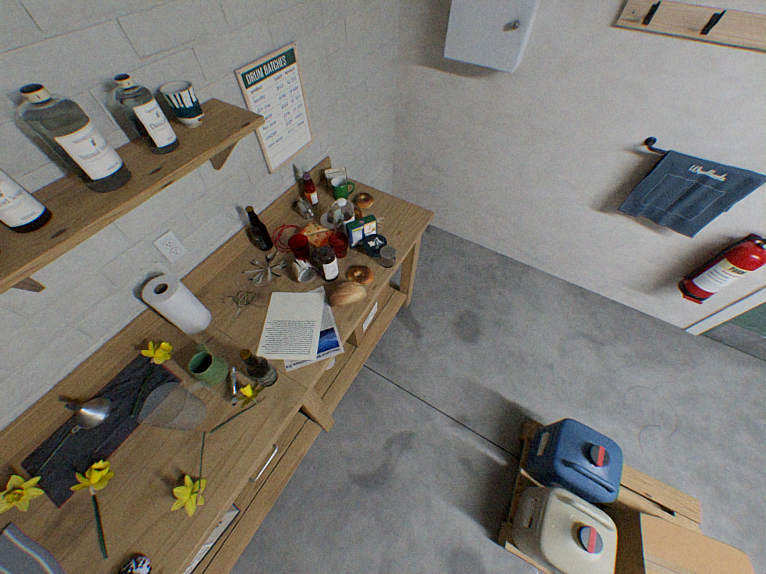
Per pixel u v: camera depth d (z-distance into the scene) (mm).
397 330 2106
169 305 977
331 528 1500
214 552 1308
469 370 1949
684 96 1318
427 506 1551
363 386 1890
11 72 619
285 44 1135
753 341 1925
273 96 1170
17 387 861
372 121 1879
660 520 1209
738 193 1383
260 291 1246
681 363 1979
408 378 1919
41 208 646
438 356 2001
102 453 916
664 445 1710
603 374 1936
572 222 1988
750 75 1184
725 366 1968
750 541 1477
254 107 1119
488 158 1976
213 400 1004
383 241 1321
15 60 617
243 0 941
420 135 2113
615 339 2072
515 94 1641
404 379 1915
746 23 1092
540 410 1813
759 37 1099
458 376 1927
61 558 783
